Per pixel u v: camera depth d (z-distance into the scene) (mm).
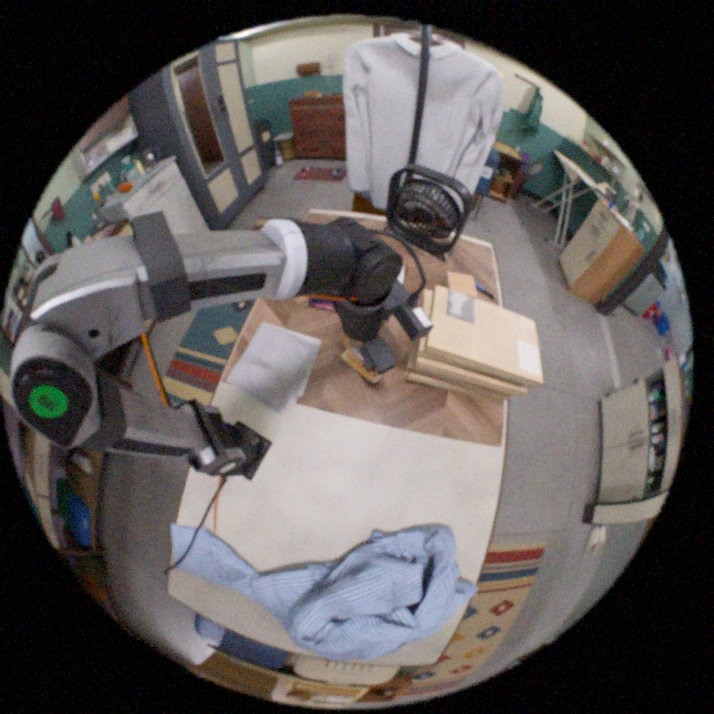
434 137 540
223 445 295
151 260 86
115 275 72
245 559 341
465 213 445
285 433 441
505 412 444
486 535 348
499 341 352
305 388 475
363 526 372
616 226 788
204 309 1469
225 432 314
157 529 913
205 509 378
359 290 201
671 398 400
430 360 380
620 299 1175
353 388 473
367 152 655
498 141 1673
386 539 332
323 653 191
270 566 338
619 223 741
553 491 957
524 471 1025
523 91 867
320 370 489
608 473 829
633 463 632
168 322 1447
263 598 277
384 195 793
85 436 104
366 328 294
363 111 513
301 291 163
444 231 532
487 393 414
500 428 430
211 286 116
